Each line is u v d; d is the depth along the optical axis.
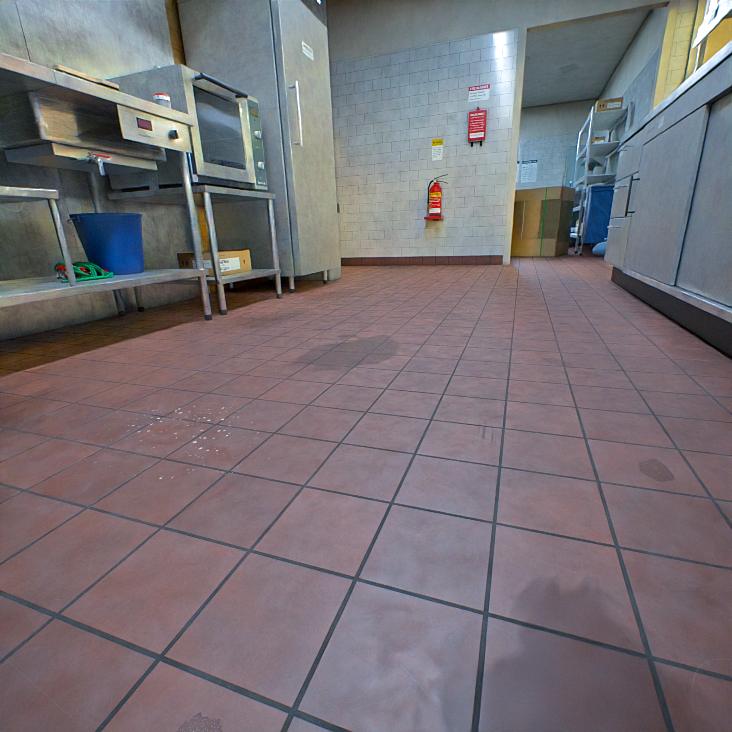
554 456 0.729
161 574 0.505
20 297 1.244
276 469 0.721
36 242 1.872
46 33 1.845
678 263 1.555
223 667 0.393
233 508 0.622
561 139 8.361
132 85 1.916
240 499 0.643
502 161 4.111
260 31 2.357
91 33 2.031
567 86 7.223
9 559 0.538
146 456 0.781
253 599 0.465
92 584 0.494
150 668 0.395
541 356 1.286
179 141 1.741
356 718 0.348
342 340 1.566
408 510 0.603
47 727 0.350
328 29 4.277
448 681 0.373
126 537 0.570
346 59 4.307
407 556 0.518
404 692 0.366
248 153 2.289
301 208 2.684
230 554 0.532
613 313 1.853
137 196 2.091
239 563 0.517
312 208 2.824
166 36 2.442
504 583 0.474
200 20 2.454
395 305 2.255
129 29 2.218
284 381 1.152
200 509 0.623
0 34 1.688
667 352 1.278
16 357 1.502
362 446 0.788
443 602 0.452
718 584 0.462
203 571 0.507
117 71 2.172
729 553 0.504
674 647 0.396
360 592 0.469
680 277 1.538
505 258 4.385
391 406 0.962
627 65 5.665
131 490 0.677
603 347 1.354
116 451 0.804
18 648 0.419
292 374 1.207
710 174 1.357
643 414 0.874
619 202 2.532
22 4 1.751
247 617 0.443
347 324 1.835
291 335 1.674
